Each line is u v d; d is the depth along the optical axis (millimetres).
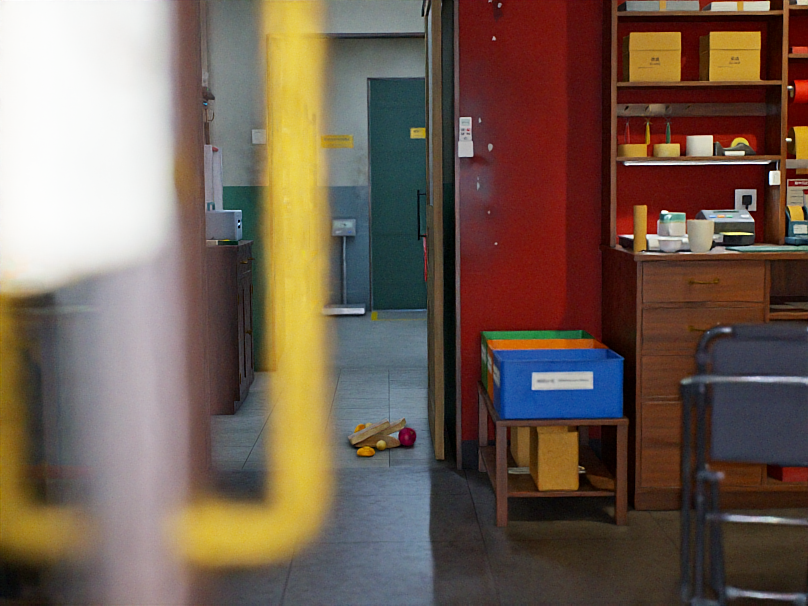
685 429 2650
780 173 4646
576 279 4872
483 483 4698
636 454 4240
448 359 5510
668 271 4184
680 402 4226
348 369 7676
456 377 4897
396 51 11029
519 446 4491
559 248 4860
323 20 7435
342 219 11073
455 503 4406
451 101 5008
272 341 7607
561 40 4786
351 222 11071
